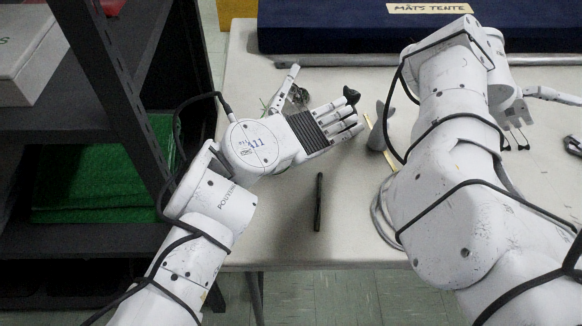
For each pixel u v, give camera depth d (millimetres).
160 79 1062
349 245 602
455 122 371
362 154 727
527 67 910
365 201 657
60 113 540
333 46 920
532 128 775
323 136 603
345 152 730
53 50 600
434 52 458
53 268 1235
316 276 1324
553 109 813
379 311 1247
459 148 363
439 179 312
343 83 866
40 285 1197
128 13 721
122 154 930
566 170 704
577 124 783
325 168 704
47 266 1239
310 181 684
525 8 936
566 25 886
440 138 369
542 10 931
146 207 919
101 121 530
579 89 857
